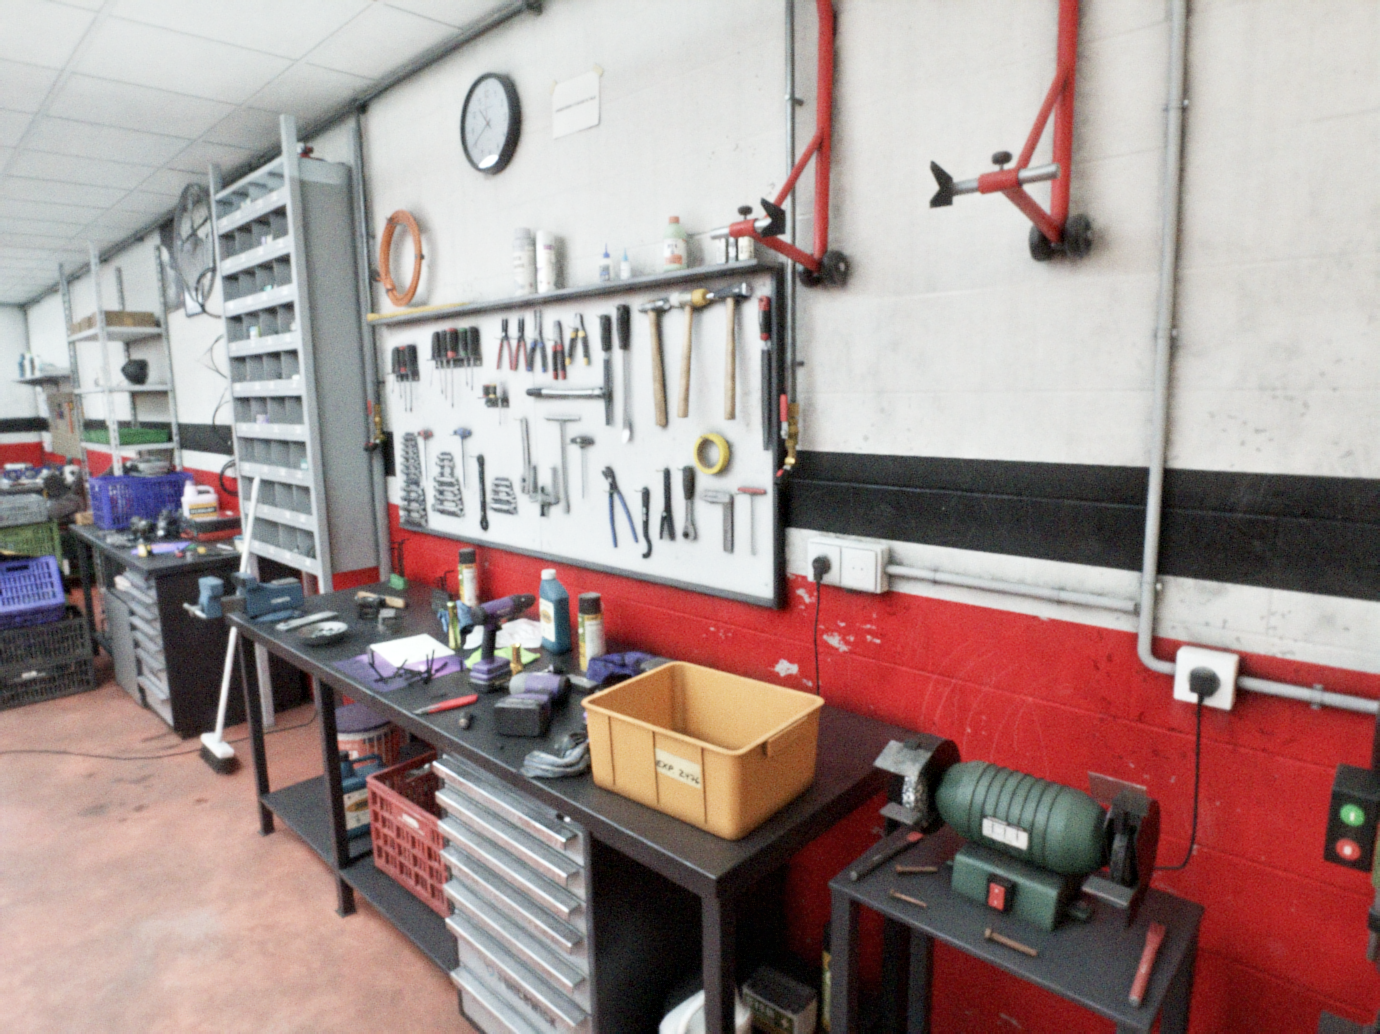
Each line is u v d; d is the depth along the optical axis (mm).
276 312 3415
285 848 2884
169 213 5011
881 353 1718
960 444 1621
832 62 1691
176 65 2788
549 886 1638
